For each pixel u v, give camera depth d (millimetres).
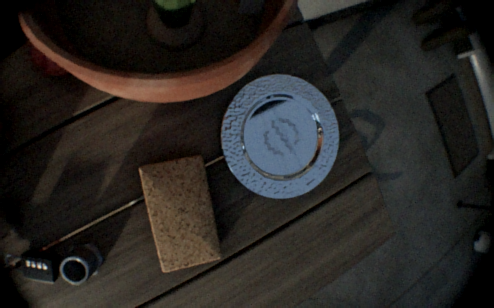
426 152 1390
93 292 234
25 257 205
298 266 283
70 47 124
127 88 106
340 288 1263
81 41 125
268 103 273
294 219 289
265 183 267
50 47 93
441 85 1417
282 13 117
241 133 263
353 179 299
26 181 218
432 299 1443
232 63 111
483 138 1534
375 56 1300
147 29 130
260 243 274
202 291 259
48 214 224
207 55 140
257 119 270
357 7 1142
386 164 1318
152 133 246
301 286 285
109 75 99
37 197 221
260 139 271
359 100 1275
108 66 130
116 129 239
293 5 118
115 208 239
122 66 131
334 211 293
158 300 249
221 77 115
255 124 270
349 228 298
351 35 1265
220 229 263
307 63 284
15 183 215
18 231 216
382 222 310
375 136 1299
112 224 239
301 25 282
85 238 232
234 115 259
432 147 1402
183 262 226
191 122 255
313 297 1227
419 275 1399
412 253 1378
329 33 1234
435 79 1411
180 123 253
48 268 211
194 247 228
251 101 263
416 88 1370
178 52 137
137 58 133
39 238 221
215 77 111
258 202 272
